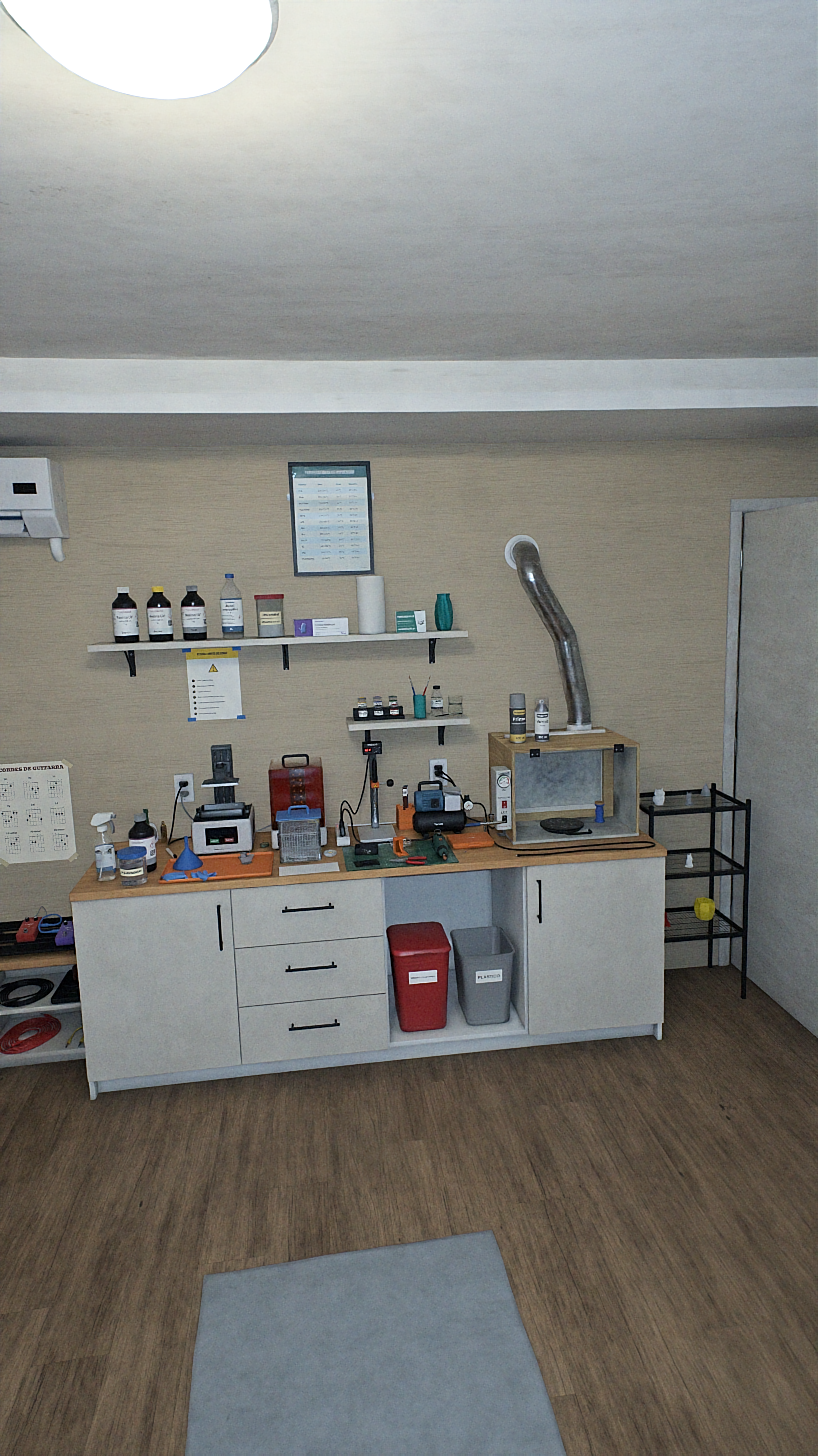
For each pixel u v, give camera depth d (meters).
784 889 3.487
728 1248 2.324
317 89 1.340
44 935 3.313
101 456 3.282
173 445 3.300
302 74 1.301
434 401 2.801
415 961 3.210
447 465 3.456
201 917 3.013
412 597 3.521
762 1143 2.737
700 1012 3.550
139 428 2.946
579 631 3.637
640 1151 2.711
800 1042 3.310
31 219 1.768
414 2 1.154
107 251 1.935
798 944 3.411
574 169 1.621
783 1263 2.273
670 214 1.837
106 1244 2.411
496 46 1.251
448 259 2.034
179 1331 2.125
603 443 3.524
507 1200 2.516
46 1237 2.448
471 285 2.214
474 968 3.248
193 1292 2.237
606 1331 2.084
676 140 1.534
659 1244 2.342
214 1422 1.894
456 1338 2.071
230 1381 1.986
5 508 3.077
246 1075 3.191
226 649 3.454
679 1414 1.884
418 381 2.938
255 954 3.060
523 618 3.596
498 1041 3.305
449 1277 2.246
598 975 3.251
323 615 3.485
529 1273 2.257
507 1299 2.174
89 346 2.657
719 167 1.641
